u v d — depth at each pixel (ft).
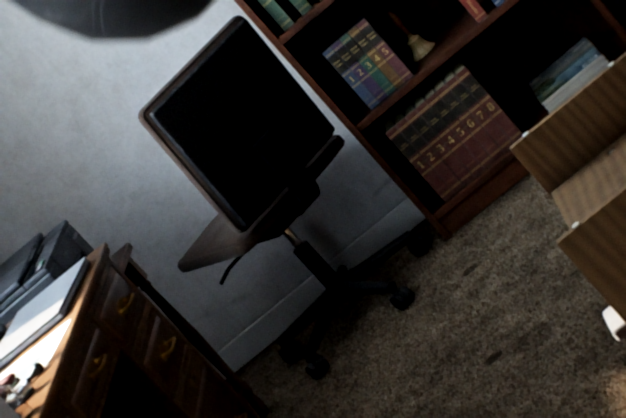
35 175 16.925
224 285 17.256
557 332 12.459
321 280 15.899
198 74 14.583
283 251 17.148
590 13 16.346
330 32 16.408
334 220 17.051
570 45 16.438
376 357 14.820
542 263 13.790
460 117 15.731
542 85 16.023
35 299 13.247
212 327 17.390
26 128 16.784
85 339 11.984
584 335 12.080
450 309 14.434
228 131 14.685
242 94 14.791
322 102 16.698
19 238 17.117
